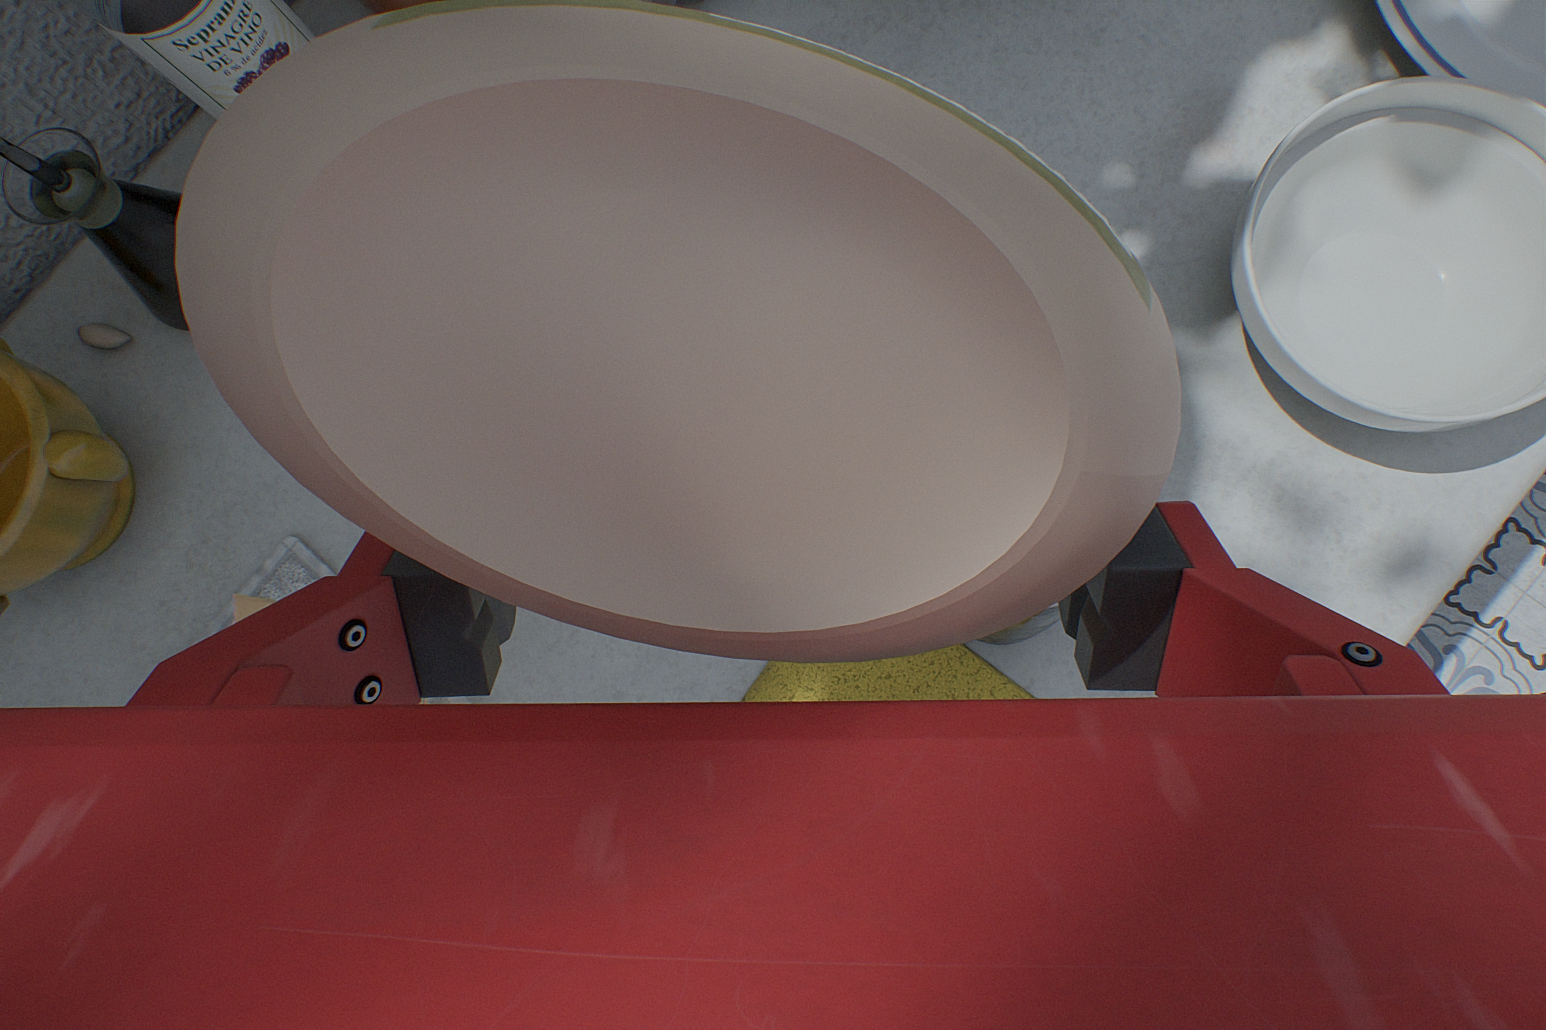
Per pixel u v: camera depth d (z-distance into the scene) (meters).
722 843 0.074
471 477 0.083
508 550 0.083
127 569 0.625
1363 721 0.084
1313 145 0.536
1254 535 0.559
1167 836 0.074
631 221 0.079
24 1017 0.064
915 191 0.077
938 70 0.620
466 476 0.083
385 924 0.069
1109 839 0.074
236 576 0.617
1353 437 0.561
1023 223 0.080
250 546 0.619
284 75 0.084
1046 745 0.082
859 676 0.567
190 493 0.629
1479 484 0.551
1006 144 0.088
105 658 0.618
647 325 0.080
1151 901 0.070
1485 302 0.549
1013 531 0.083
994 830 0.075
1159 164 0.596
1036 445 0.083
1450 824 0.075
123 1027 0.063
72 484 0.554
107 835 0.075
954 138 0.082
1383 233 0.570
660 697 0.579
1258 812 0.076
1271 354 0.513
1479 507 0.549
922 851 0.073
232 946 0.067
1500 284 0.546
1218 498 0.564
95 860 0.073
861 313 0.081
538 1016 0.063
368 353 0.080
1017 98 0.612
